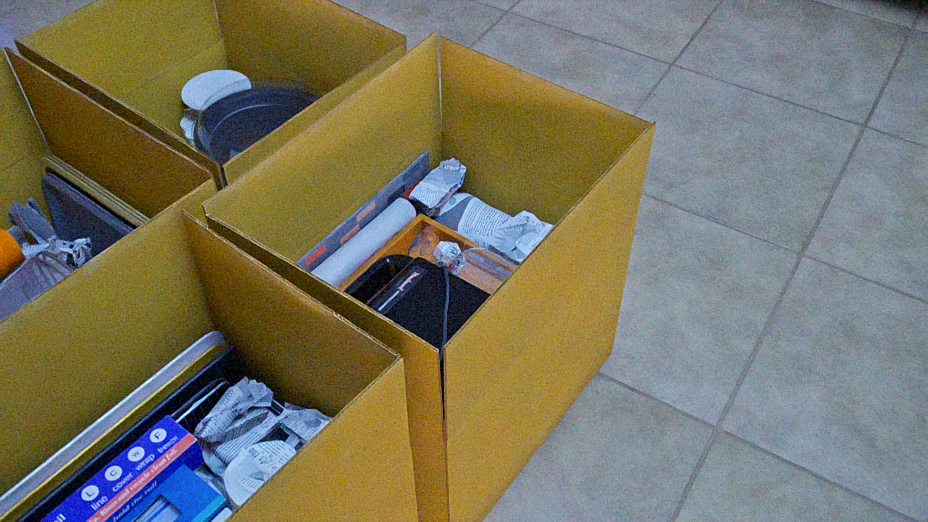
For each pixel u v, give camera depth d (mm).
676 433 1446
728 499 1366
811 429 1449
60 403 1075
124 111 1241
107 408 1145
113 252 1033
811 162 1895
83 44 1444
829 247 1726
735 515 1348
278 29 1540
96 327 1065
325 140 1217
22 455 1064
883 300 1634
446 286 1245
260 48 1608
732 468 1402
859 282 1664
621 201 1212
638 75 2110
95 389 1111
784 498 1367
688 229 1761
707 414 1470
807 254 1714
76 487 1078
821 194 1828
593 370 1503
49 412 1067
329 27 1447
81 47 1444
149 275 1096
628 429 1451
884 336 1578
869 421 1459
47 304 991
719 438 1439
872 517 1345
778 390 1501
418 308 1232
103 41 1471
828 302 1632
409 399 1051
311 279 1013
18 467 1068
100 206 1435
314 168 1225
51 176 1447
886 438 1437
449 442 1071
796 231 1756
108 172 1365
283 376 1186
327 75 1524
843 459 1412
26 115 1412
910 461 1409
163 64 1588
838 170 1877
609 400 1490
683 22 2262
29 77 1336
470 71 1337
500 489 1350
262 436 1173
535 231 1370
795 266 1695
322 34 1469
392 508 1099
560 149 1321
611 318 1450
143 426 1124
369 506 1039
